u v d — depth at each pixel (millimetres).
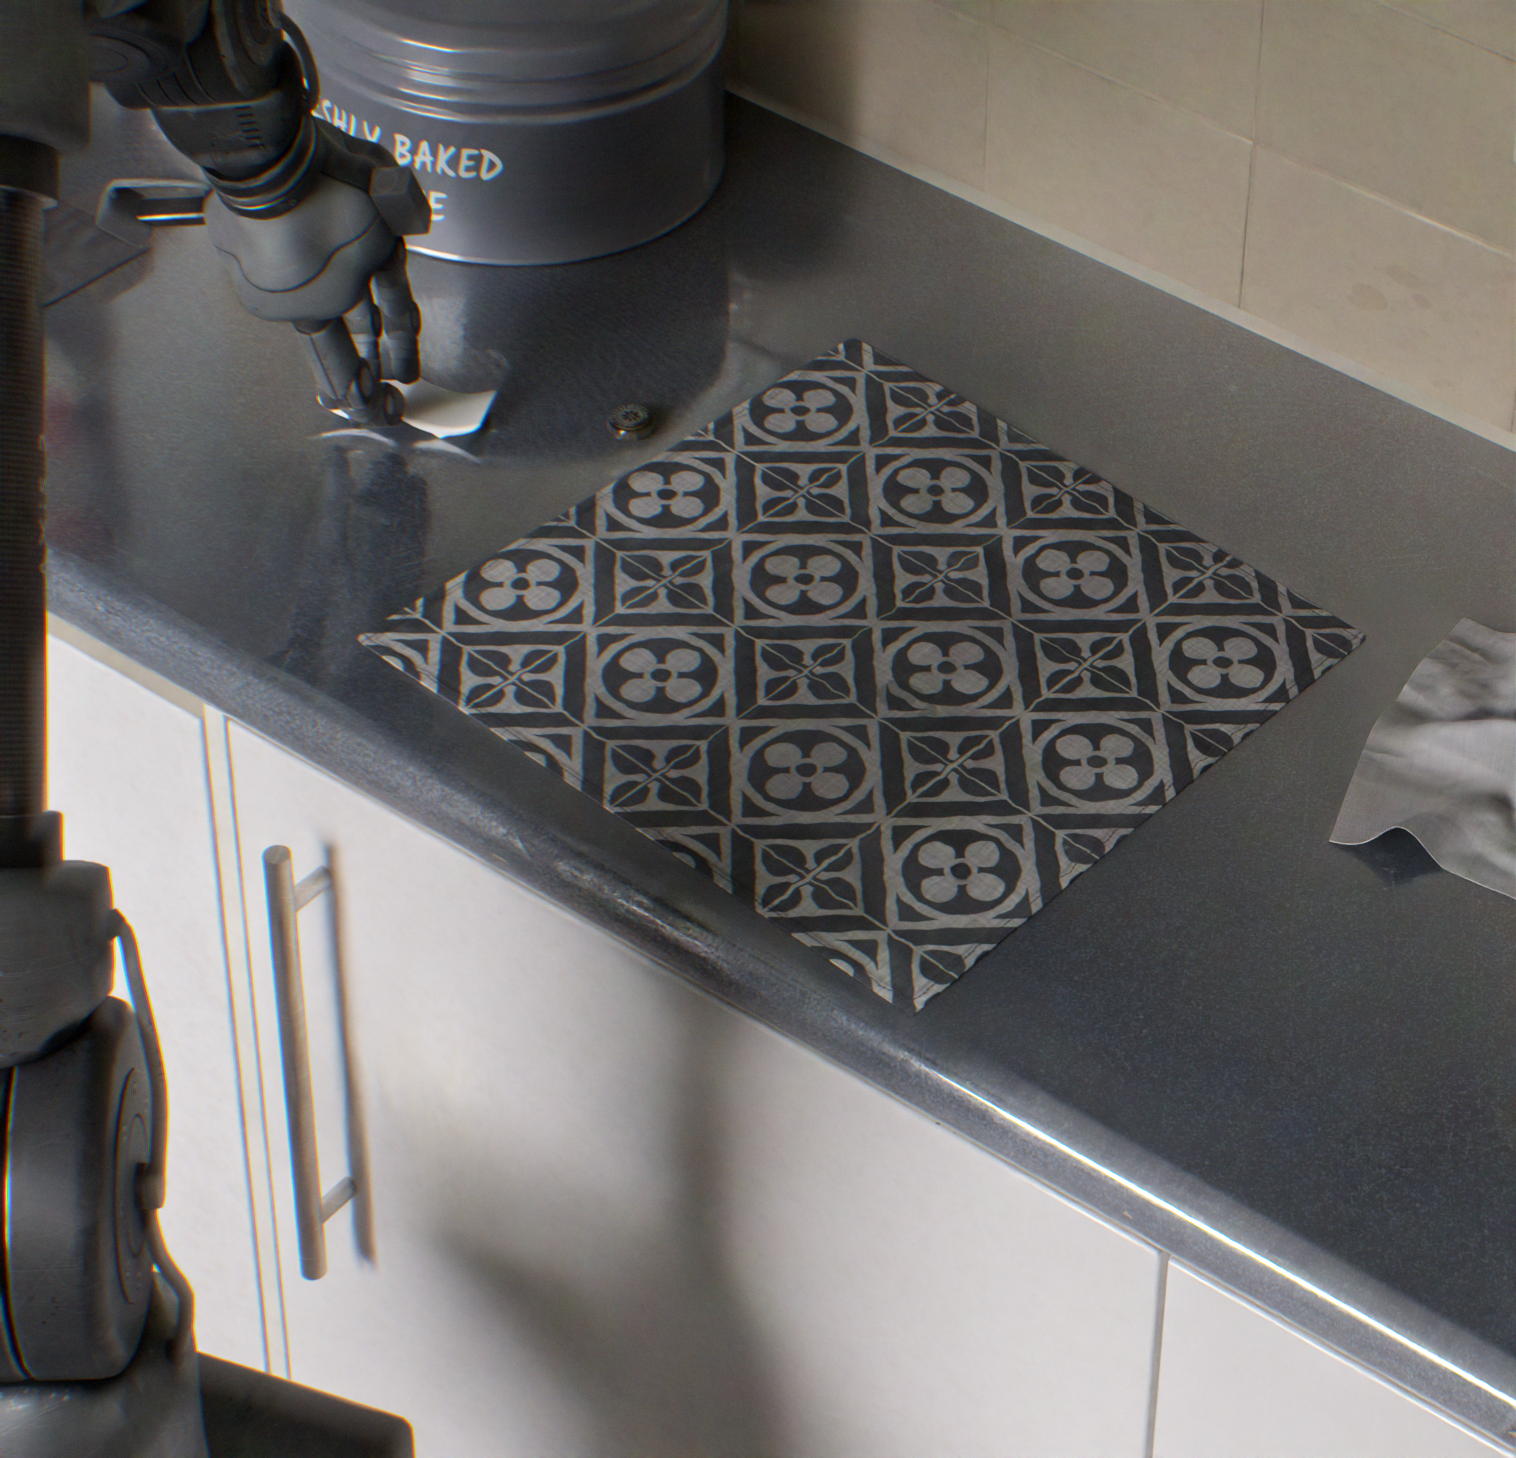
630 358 1909
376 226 1684
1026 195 2085
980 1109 1505
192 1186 1897
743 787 1633
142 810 1770
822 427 1882
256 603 1688
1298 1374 1501
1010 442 1899
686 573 1759
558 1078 1684
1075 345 1990
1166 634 1780
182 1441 1314
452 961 1688
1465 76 1891
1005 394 1938
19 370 1220
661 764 1637
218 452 1781
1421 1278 1450
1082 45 2016
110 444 1772
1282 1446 1526
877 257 2033
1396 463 1943
